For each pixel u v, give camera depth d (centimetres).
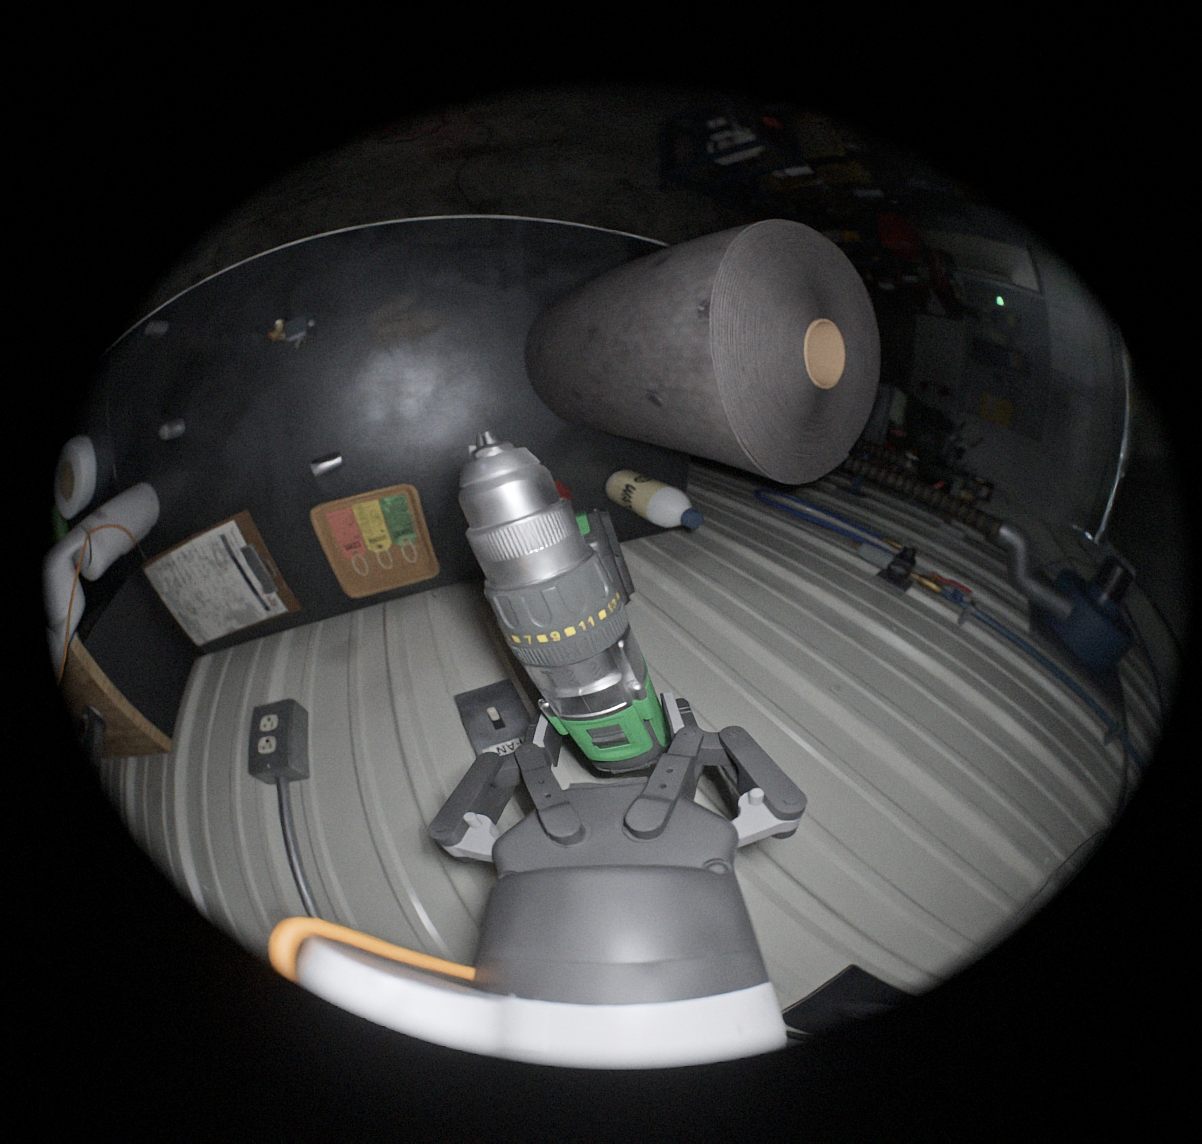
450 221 21.8
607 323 25.1
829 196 53.0
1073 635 34.4
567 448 57.8
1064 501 162.0
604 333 26.1
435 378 39.3
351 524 43.8
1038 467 184.2
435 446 45.7
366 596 52.2
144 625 18.4
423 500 49.5
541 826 9.1
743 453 25.7
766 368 21.2
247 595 37.1
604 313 25.0
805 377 23.7
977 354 183.6
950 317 145.5
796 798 8.5
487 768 12.5
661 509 54.8
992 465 244.5
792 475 30.6
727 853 7.2
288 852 12.7
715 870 6.5
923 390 279.4
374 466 42.0
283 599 42.2
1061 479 157.6
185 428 17.8
